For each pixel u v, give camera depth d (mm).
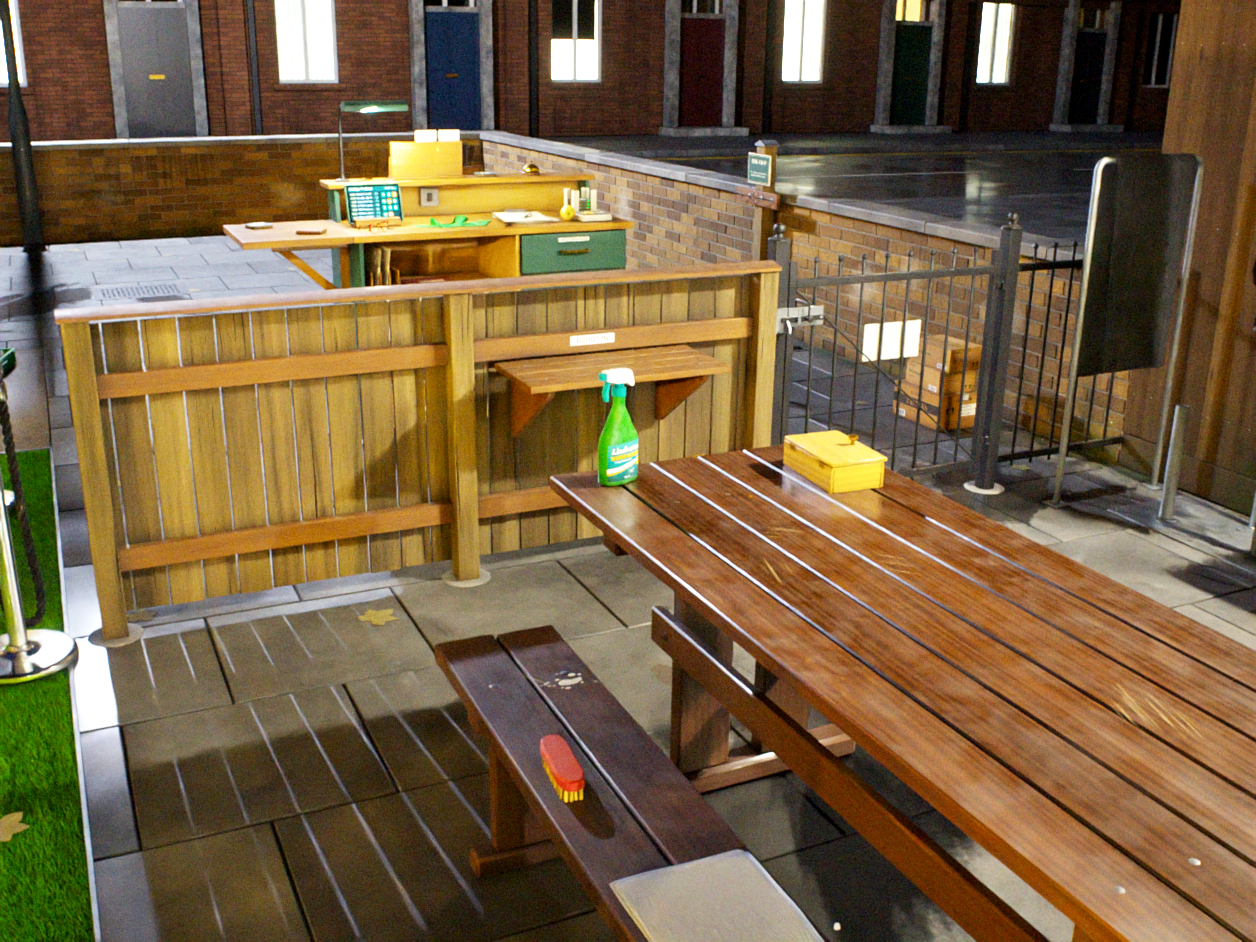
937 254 6461
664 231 9242
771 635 2159
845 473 2850
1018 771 1757
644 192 9468
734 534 2605
